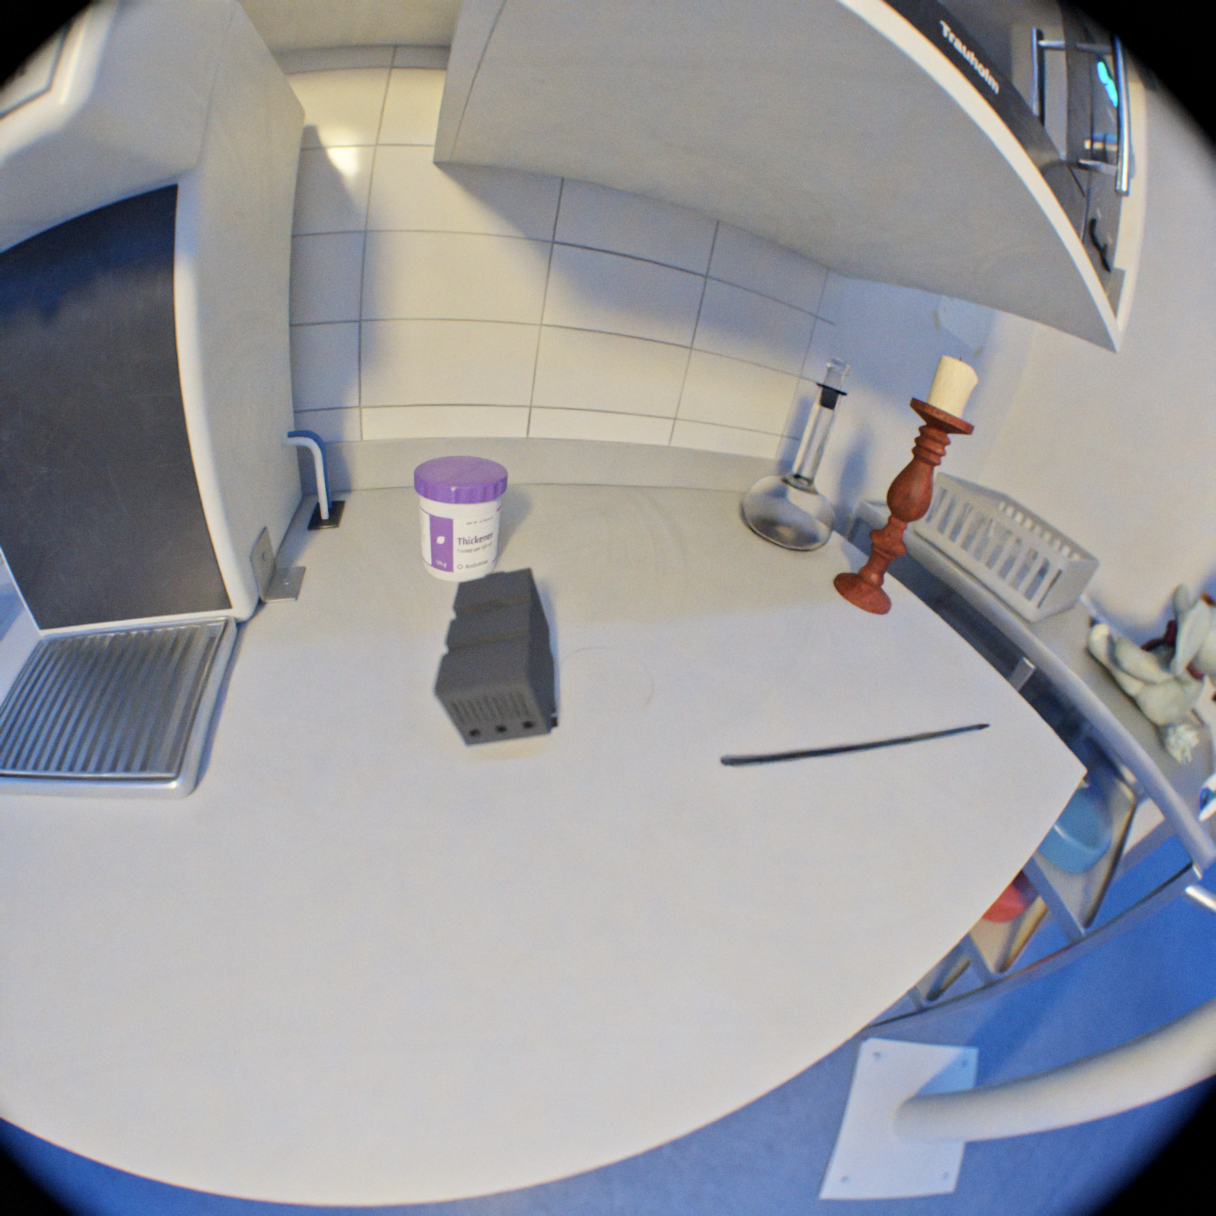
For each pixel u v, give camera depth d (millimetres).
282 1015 117
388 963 150
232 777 200
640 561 451
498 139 248
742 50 94
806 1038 137
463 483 326
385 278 370
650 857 212
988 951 441
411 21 154
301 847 182
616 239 411
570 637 342
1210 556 345
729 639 370
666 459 609
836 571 516
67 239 86
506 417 516
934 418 329
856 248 350
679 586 424
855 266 421
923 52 52
